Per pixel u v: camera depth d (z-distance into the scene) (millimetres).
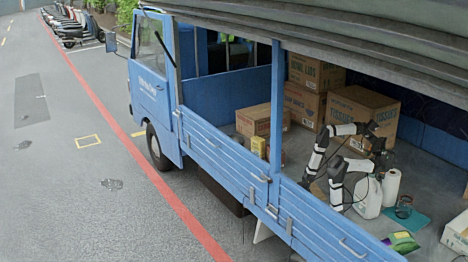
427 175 2574
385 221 2125
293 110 3461
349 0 716
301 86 3344
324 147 2258
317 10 883
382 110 2722
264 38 1869
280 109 1922
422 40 648
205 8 1785
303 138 3198
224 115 3433
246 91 3469
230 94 3385
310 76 3194
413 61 894
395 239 1919
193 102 3209
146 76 3751
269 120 3150
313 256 1933
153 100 3725
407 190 2413
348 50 1331
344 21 810
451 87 991
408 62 909
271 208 2154
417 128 2950
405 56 915
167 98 3355
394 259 1418
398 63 1130
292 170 2716
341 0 742
